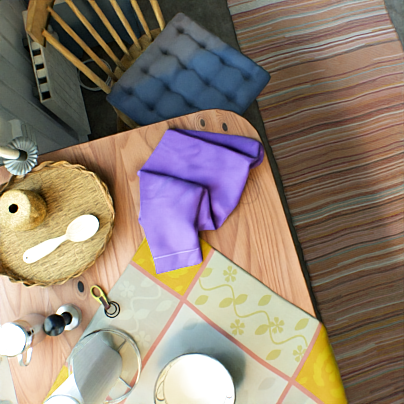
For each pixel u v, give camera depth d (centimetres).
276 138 156.8
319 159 155.6
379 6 164.9
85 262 75.9
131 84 107.2
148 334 74.4
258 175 78.7
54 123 123.7
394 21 164.5
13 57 102.2
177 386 71.2
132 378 73.2
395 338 145.8
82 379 54.8
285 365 73.5
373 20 164.0
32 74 114.1
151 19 164.9
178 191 74.4
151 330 74.5
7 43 100.5
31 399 72.8
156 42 110.0
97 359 64.7
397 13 165.0
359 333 146.1
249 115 158.7
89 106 159.5
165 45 109.8
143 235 77.1
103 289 75.6
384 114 158.1
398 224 151.8
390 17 164.2
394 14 165.0
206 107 106.6
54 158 79.3
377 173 154.7
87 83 161.0
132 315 74.9
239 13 164.5
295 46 162.4
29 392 73.0
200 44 110.8
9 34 103.5
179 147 78.1
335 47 162.3
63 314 71.9
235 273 75.8
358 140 156.6
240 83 108.2
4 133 81.9
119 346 74.0
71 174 78.4
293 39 162.8
